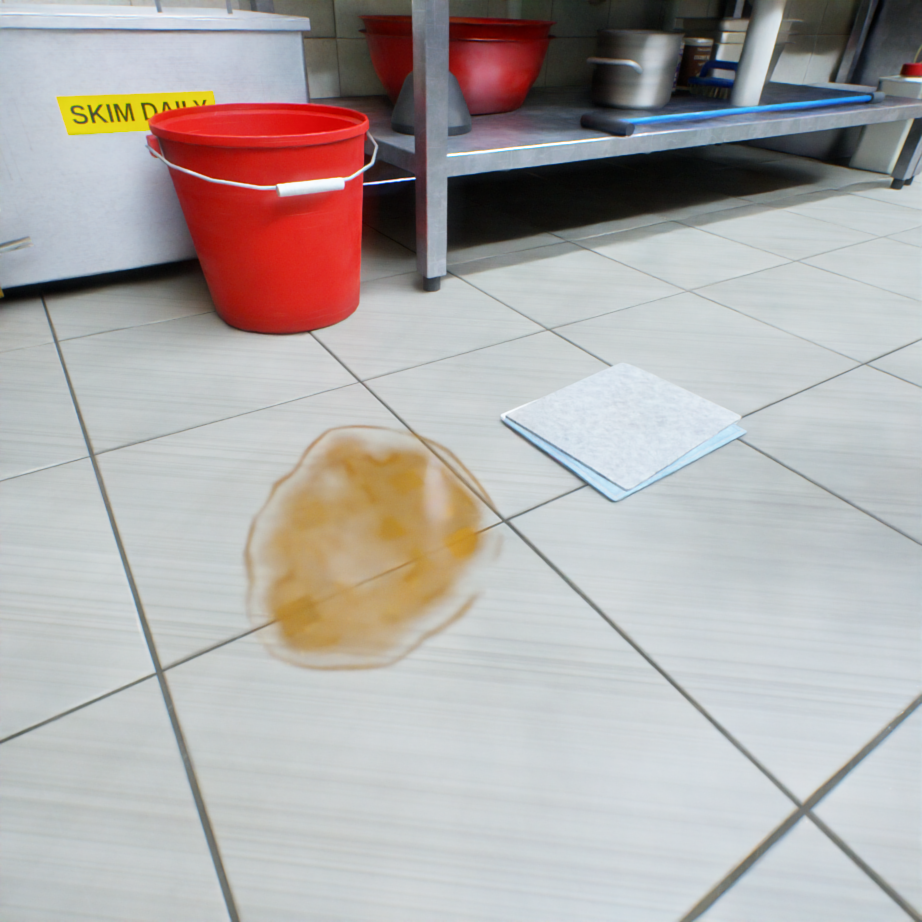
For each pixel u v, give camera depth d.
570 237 1.257
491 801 0.370
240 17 0.871
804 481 0.628
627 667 0.447
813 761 0.396
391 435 0.676
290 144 0.709
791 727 0.414
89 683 0.427
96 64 0.818
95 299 0.947
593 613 0.486
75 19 0.781
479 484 0.609
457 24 1.057
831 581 0.520
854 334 0.915
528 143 0.977
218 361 0.800
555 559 0.532
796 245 1.249
